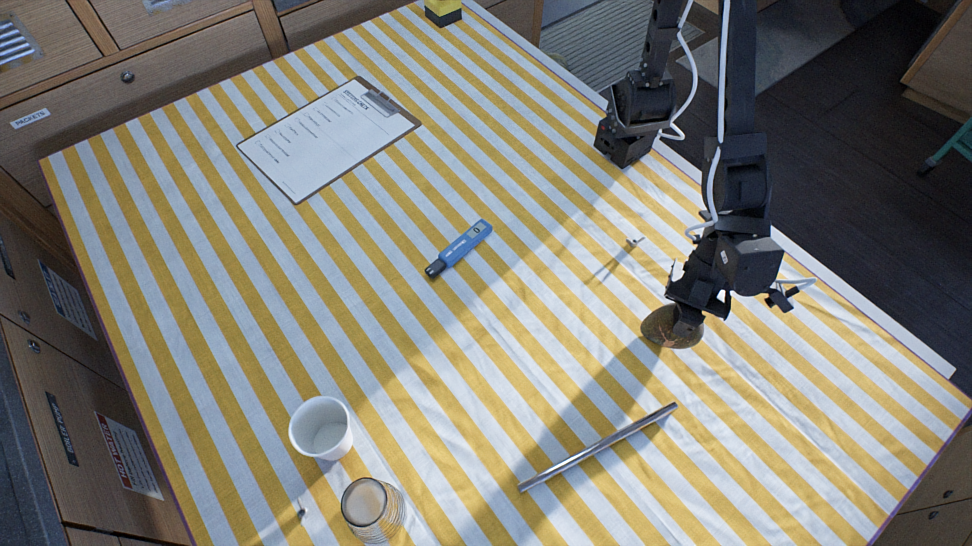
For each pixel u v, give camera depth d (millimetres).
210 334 848
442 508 711
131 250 936
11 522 621
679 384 808
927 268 1926
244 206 992
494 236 957
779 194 2115
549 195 1011
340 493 720
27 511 615
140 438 1059
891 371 820
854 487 726
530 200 1004
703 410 786
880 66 2575
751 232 673
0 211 1082
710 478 733
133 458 970
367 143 1077
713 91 2455
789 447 756
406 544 686
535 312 874
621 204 1000
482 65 1223
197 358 825
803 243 1983
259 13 1224
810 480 732
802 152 2244
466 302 883
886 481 731
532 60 1234
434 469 738
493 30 1298
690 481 731
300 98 1158
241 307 875
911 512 1338
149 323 857
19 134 1074
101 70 1093
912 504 1369
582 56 2588
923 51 2251
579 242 951
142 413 777
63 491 708
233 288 895
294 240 950
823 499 718
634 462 745
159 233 956
